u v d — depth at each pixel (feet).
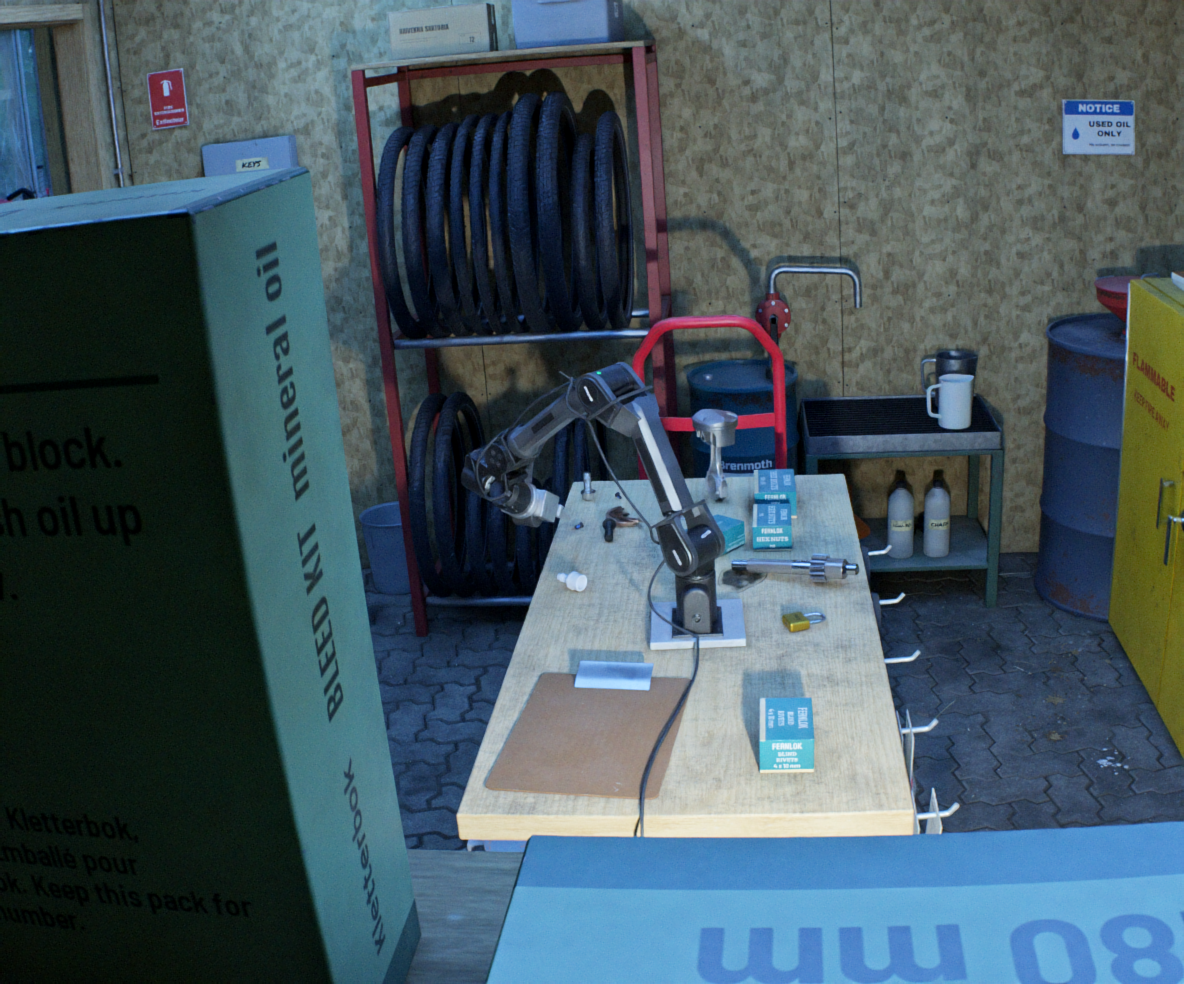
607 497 8.625
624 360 14.332
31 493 0.708
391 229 11.821
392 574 14.698
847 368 14.076
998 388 13.949
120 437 0.688
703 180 13.539
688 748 5.581
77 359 0.675
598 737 5.707
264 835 0.772
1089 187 13.051
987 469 14.287
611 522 8.017
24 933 0.837
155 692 0.744
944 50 12.749
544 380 14.515
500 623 13.911
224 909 0.799
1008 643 12.529
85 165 13.316
